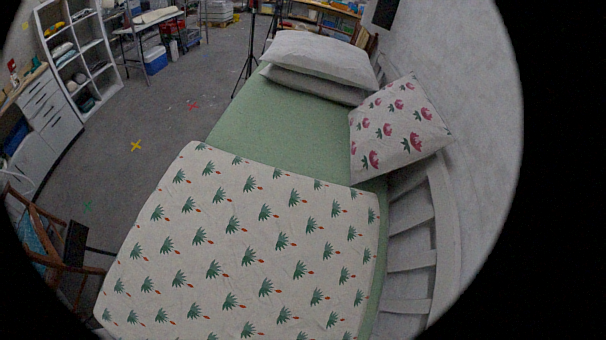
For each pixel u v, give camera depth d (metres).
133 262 0.297
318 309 0.262
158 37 3.230
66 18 0.779
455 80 0.349
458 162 0.294
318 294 0.297
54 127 0.858
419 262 0.251
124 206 0.906
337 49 0.876
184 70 2.169
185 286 0.293
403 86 0.527
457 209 0.234
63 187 0.820
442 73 0.429
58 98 0.861
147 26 1.529
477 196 0.172
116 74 1.695
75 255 0.257
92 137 1.256
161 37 2.337
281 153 0.683
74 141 1.162
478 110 0.231
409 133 0.429
